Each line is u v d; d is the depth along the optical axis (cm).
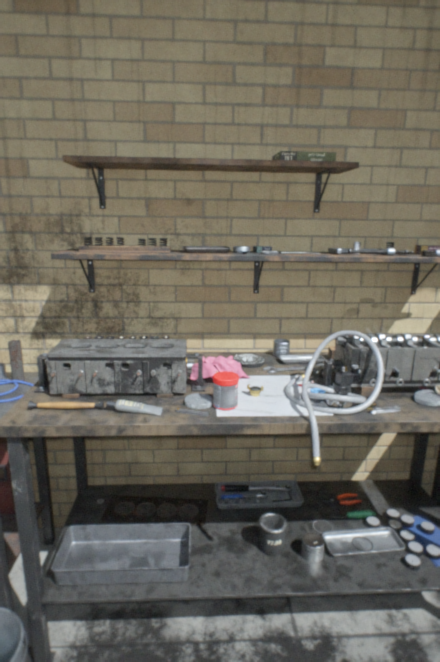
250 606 160.8
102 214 165.0
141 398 131.8
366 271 176.0
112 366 131.4
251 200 166.5
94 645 145.2
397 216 171.0
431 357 134.5
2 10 146.2
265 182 165.1
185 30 150.6
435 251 155.5
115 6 147.7
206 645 145.8
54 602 132.5
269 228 169.6
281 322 179.7
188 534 156.8
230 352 178.3
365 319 181.3
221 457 194.5
